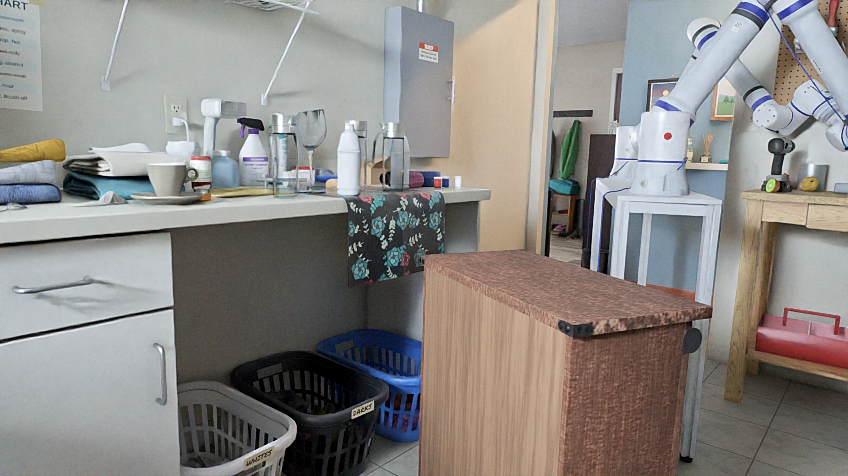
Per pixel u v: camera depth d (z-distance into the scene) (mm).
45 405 998
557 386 988
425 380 1517
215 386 1783
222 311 1919
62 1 1454
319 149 2159
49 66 1449
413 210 1653
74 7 1477
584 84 7154
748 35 1970
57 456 1023
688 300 1099
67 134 1499
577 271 1345
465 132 2872
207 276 1860
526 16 3191
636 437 1048
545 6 3265
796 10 1806
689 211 1774
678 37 3878
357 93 2275
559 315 974
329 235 2249
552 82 3372
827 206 2094
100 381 1066
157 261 1123
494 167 3119
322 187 1829
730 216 2738
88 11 1503
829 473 1846
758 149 2634
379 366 2343
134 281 1092
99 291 1045
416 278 2241
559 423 986
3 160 1090
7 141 1399
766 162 2618
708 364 2794
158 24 1645
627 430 1035
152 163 1219
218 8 1781
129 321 1094
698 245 3924
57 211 1040
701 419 2204
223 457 1746
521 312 1065
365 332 2359
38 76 1433
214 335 1906
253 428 1656
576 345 953
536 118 3372
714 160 3805
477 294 1238
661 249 4091
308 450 1800
